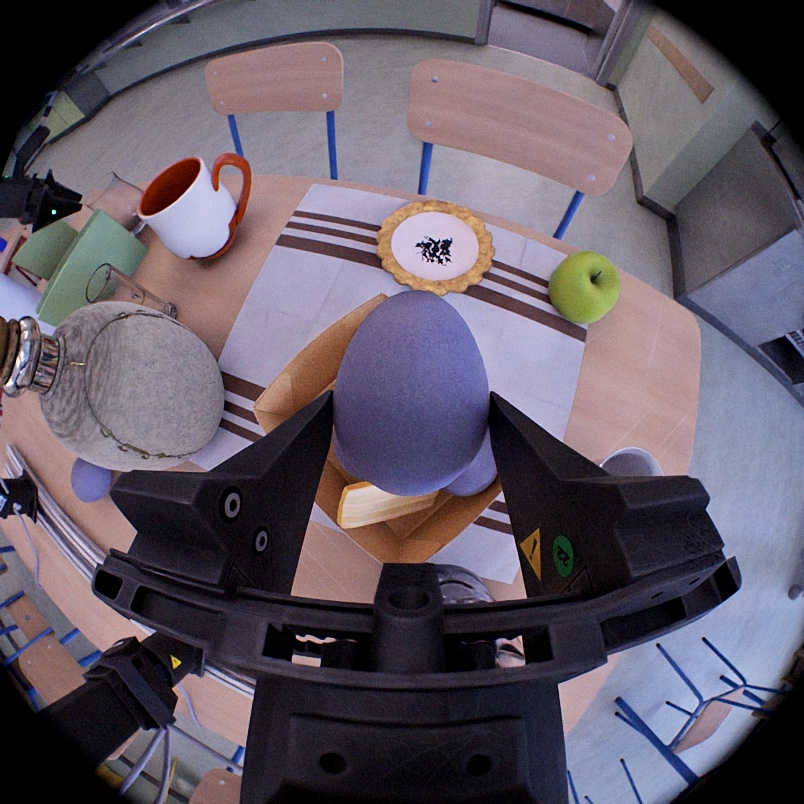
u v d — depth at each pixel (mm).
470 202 1173
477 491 242
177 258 336
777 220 417
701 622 937
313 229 334
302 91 420
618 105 1306
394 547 268
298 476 96
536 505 86
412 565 59
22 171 105
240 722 263
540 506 83
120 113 1481
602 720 889
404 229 323
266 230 336
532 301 321
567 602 59
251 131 1268
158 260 337
